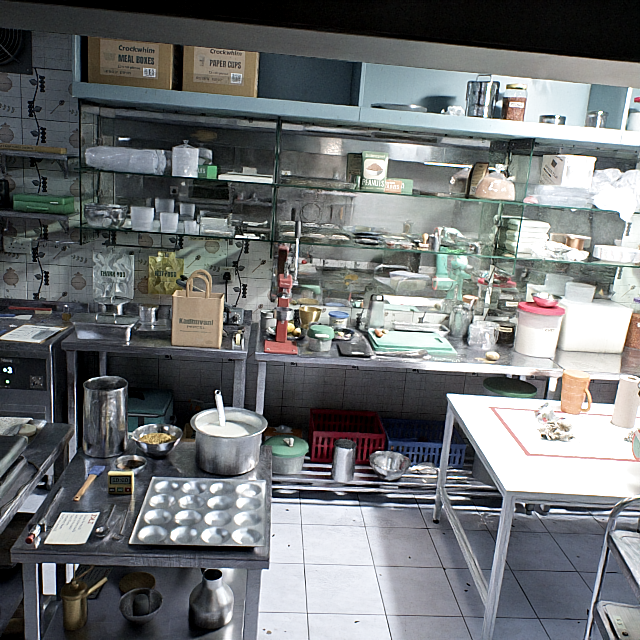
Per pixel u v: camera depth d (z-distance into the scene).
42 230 3.667
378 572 2.961
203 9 0.397
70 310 3.754
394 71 3.573
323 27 0.404
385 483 3.520
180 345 3.204
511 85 3.446
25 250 3.653
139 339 3.271
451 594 2.849
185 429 3.646
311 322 3.487
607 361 3.573
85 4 0.392
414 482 3.545
